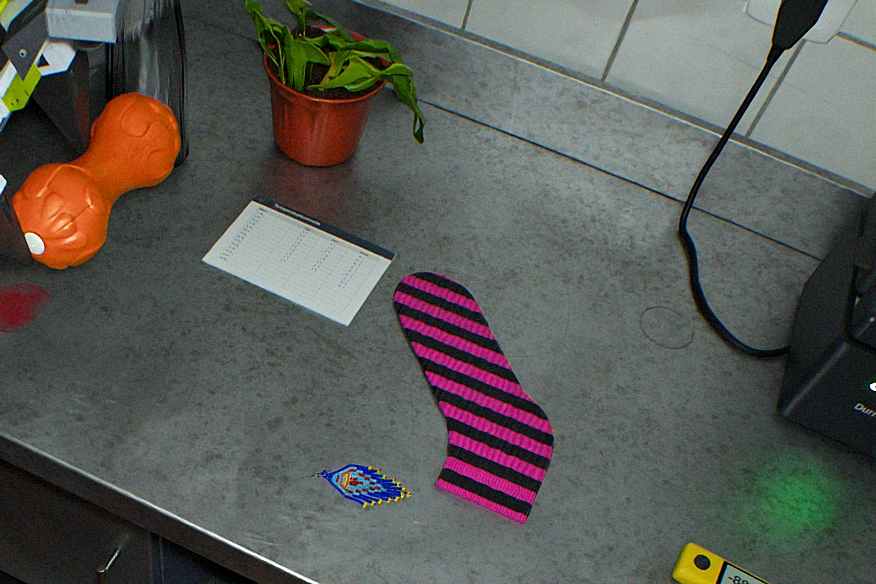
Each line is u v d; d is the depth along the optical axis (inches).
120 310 30.04
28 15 17.65
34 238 21.29
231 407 28.42
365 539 26.48
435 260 32.10
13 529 45.22
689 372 30.43
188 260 31.32
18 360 28.79
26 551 46.86
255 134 34.77
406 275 31.65
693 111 32.43
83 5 17.00
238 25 37.50
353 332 30.22
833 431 28.85
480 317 30.70
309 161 33.69
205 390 28.67
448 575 26.09
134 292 30.46
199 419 28.13
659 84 32.25
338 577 25.83
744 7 28.82
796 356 29.64
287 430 28.14
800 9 26.79
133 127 23.13
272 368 29.27
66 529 42.01
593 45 32.27
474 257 32.31
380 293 31.15
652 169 34.15
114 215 32.16
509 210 33.66
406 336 30.29
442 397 28.94
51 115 22.00
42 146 33.72
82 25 17.14
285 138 33.30
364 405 28.80
